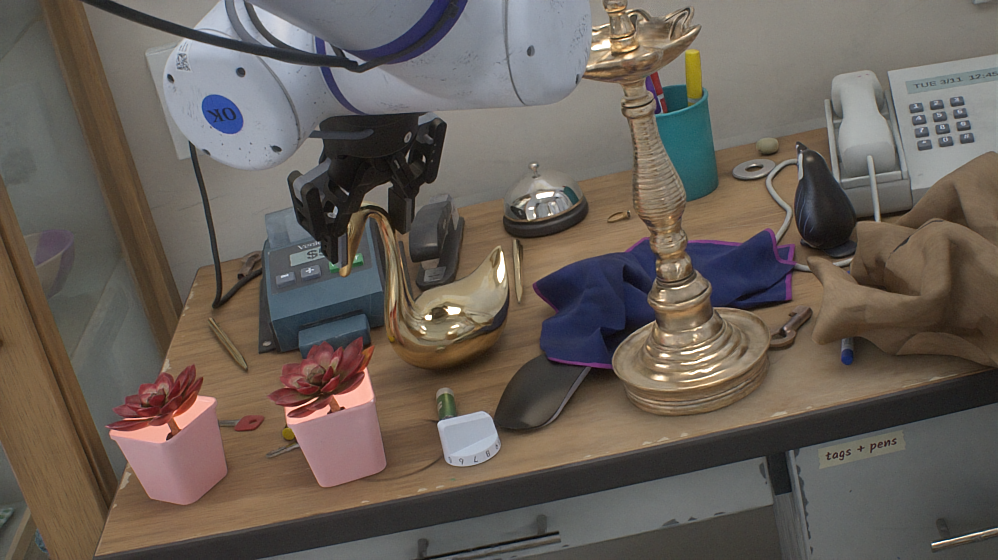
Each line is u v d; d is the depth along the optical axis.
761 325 1.311
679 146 1.592
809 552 1.306
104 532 1.305
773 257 1.441
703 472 1.291
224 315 1.637
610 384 1.334
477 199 1.760
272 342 1.547
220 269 1.625
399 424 1.356
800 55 1.697
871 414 1.225
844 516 1.293
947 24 1.683
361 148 1.235
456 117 1.722
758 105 1.719
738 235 1.526
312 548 1.269
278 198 1.757
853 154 1.470
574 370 1.328
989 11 1.677
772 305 1.389
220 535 1.266
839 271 1.281
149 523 1.302
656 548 1.946
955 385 1.216
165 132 1.724
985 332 1.223
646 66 1.151
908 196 1.473
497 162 1.743
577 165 1.745
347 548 1.317
